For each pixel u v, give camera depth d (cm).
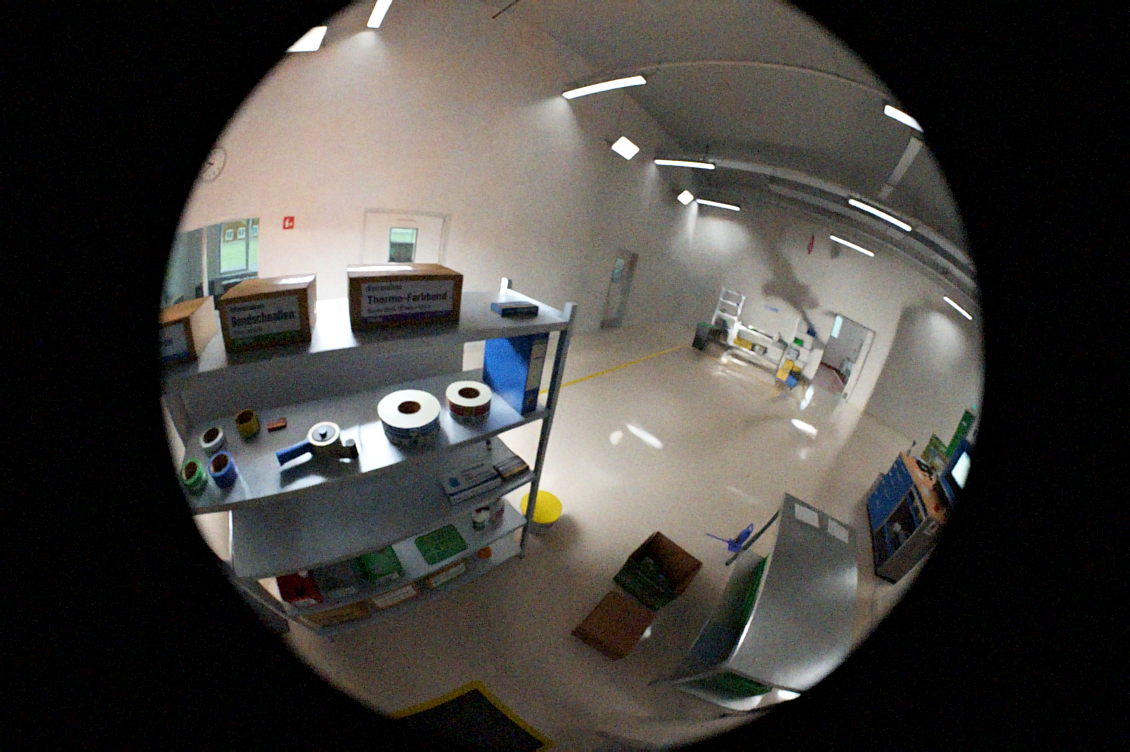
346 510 71.8
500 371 104.9
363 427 70.9
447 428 83.3
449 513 89.6
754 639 49.7
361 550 60.7
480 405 87.9
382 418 68.1
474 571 125.6
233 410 51.4
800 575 74.3
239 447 38.2
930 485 96.5
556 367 101.3
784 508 120.6
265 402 64.7
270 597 40.3
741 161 434.6
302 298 38.9
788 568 80.2
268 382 64.9
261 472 37.8
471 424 88.3
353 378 96.8
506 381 102.8
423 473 103.6
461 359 139.3
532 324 83.3
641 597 131.0
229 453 31.2
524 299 109.5
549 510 172.6
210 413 40.9
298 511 59.2
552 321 90.4
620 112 431.6
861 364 568.3
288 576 49.0
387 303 56.6
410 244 655.3
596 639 93.1
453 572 112.8
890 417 472.9
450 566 109.8
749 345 812.8
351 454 57.6
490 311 86.9
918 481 109.5
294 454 46.7
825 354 1106.6
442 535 111.6
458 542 110.9
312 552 49.1
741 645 48.8
